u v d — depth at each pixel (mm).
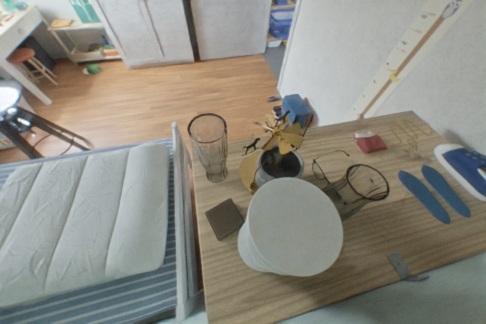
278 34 2587
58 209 758
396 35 814
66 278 634
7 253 658
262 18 2307
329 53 1243
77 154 1056
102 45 2418
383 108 937
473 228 440
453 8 623
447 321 200
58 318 652
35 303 680
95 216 744
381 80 918
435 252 408
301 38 1532
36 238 691
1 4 1751
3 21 1722
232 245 408
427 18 695
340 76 1184
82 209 759
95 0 1744
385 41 865
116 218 736
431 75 717
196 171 516
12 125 1155
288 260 166
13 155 1578
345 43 1096
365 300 327
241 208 457
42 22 2091
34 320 650
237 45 2473
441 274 350
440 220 447
